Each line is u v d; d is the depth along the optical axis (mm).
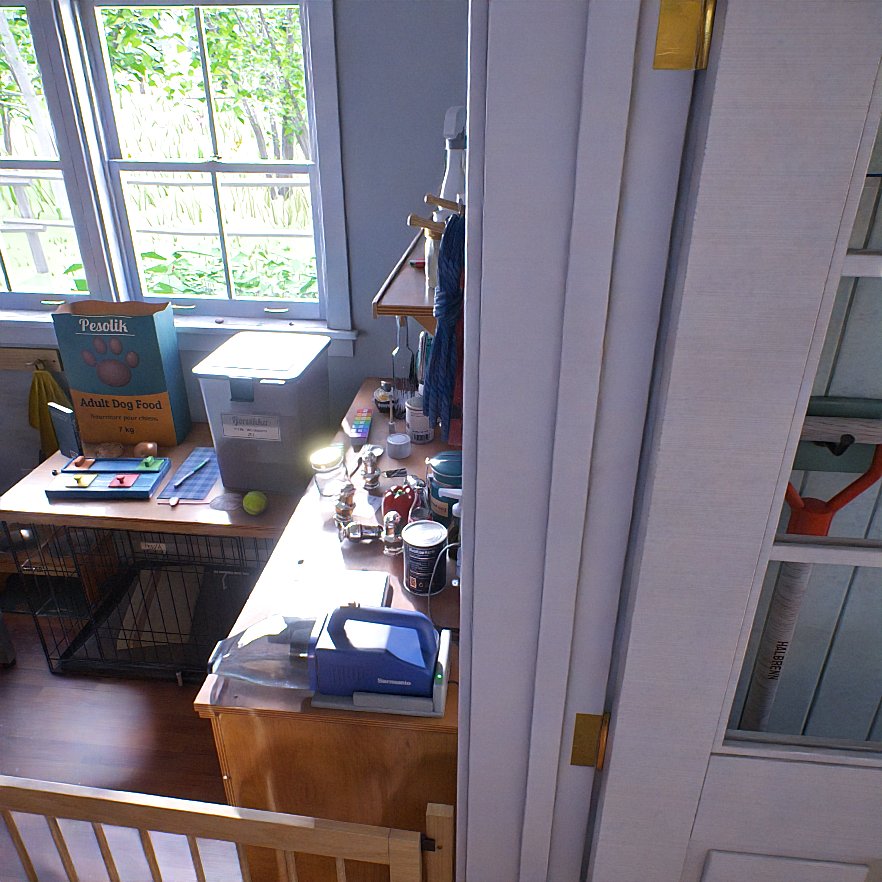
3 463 2739
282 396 2319
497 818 983
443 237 826
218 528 1995
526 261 640
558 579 777
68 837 1866
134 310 2314
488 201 620
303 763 1236
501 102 584
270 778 1264
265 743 1224
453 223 832
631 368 674
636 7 535
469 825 996
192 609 2526
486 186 615
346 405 2472
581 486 723
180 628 2436
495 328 671
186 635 2414
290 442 2180
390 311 1164
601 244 615
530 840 978
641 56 559
